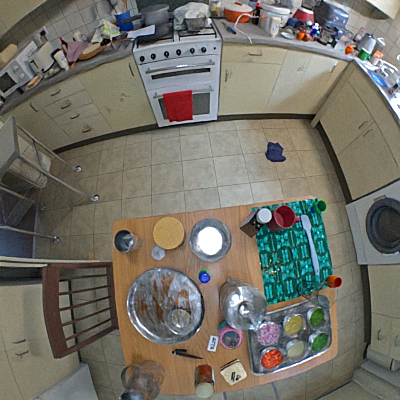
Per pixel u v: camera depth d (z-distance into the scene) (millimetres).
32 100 901
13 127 679
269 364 433
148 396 315
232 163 1553
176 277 582
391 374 490
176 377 460
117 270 593
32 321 682
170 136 1669
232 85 1222
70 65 841
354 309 1083
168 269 590
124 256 609
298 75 1107
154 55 885
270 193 1454
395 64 721
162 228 545
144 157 1604
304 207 645
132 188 1508
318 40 847
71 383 697
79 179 1565
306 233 612
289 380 935
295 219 548
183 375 463
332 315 503
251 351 480
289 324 490
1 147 627
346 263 1226
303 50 884
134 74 1011
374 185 985
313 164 1535
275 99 1377
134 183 1523
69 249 1345
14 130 678
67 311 1044
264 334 476
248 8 812
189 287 570
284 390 903
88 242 1364
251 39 831
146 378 376
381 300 849
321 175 1496
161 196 1476
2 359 327
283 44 847
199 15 793
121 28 899
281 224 624
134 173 1555
